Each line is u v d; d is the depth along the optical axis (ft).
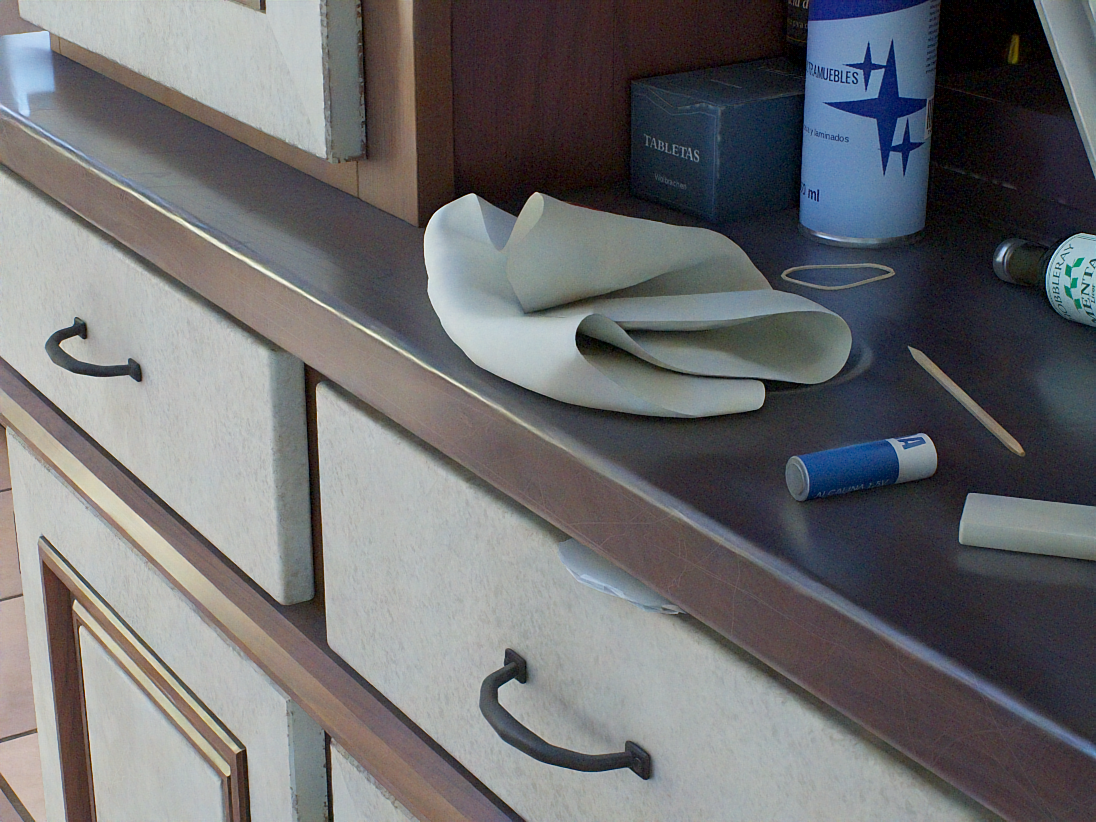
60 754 4.667
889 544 2.011
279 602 3.374
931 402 2.375
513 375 2.375
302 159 3.353
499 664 2.730
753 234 3.025
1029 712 1.713
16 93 3.931
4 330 4.431
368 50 3.074
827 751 2.128
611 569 2.428
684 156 3.096
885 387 2.422
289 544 3.329
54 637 4.538
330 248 2.960
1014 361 2.506
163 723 4.058
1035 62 3.238
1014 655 1.796
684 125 3.082
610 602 2.448
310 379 3.249
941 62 3.613
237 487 3.426
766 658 2.020
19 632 8.132
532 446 2.335
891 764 2.048
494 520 2.661
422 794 2.950
